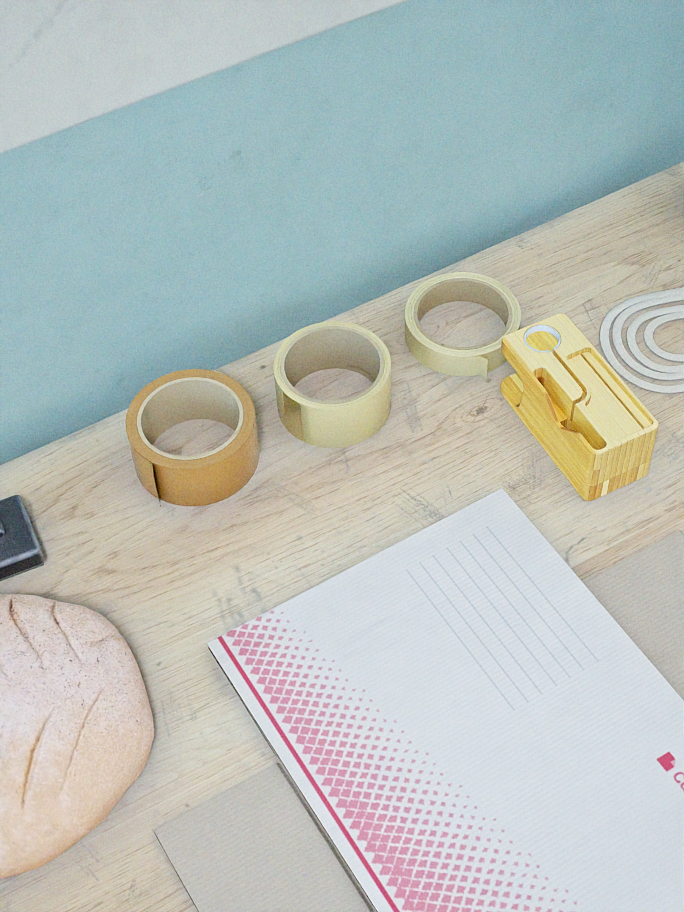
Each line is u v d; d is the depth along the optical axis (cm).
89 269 108.0
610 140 130.1
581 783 95.7
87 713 94.8
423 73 112.0
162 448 115.3
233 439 109.5
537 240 128.7
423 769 96.6
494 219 129.3
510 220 130.6
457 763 96.8
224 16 98.5
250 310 120.6
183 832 94.7
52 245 104.5
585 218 130.3
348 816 94.7
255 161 109.2
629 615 104.2
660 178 133.3
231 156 107.6
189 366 121.5
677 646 102.6
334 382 119.1
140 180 104.6
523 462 113.4
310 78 106.3
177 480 109.1
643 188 132.5
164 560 108.7
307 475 113.2
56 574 108.2
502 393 117.4
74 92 96.4
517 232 132.4
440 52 111.4
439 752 97.3
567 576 105.7
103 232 106.2
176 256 111.8
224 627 104.9
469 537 108.1
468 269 126.7
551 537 109.0
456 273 123.0
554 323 114.4
